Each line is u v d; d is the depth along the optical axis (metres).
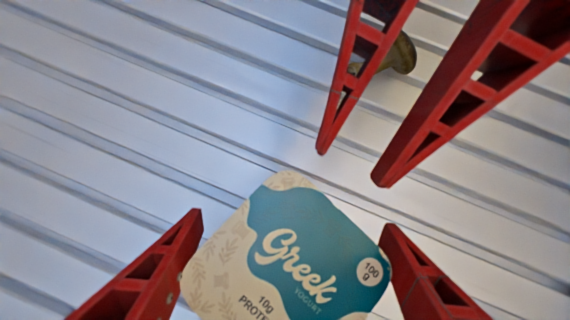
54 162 0.185
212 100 0.198
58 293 0.169
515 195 0.191
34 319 0.166
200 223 0.103
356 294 0.089
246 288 0.086
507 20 0.062
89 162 0.186
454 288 0.073
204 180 0.186
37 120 0.202
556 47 0.062
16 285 0.177
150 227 0.181
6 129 0.188
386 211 0.198
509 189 0.192
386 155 0.088
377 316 0.184
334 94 0.076
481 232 0.185
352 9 0.068
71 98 0.194
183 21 0.210
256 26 0.211
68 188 0.190
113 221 0.179
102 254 0.176
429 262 0.082
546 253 0.184
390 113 0.204
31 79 0.196
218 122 0.194
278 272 0.088
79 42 0.203
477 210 0.188
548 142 0.200
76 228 0.177
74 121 0.191
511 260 0.186
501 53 0.068
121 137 0.190
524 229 0.187
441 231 0.190
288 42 0.209
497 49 0.067
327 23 0.214
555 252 0.185
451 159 0.195
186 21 0.210
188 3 0.213
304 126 0.205
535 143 0.200
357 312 0.089
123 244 0.176
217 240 0.088
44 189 0.181
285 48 0.208
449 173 0.193
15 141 0.187
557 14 0.064
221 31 0.209
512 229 0.187
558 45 0.062
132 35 0.206
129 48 0.203
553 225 0.189
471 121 0.070
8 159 0.196
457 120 0.072
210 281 0.086
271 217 0.090
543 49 0.063
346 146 0.207
